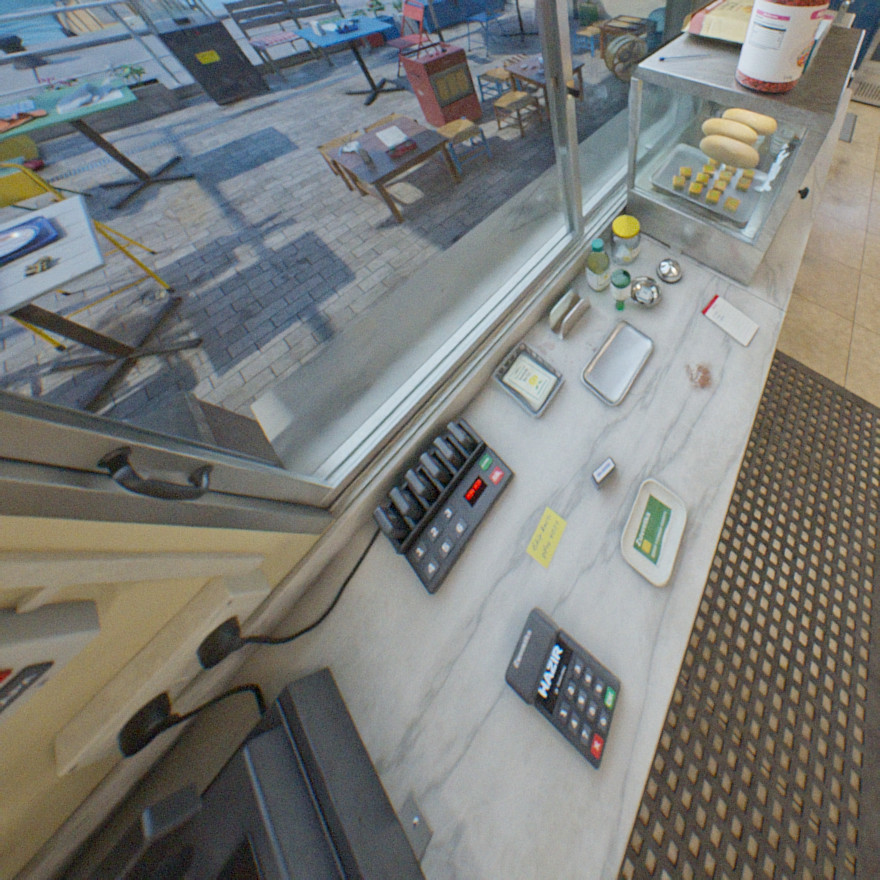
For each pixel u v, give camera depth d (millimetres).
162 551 402
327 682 527
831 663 1075
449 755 494
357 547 649
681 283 1068
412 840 449
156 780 481
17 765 363
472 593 606
